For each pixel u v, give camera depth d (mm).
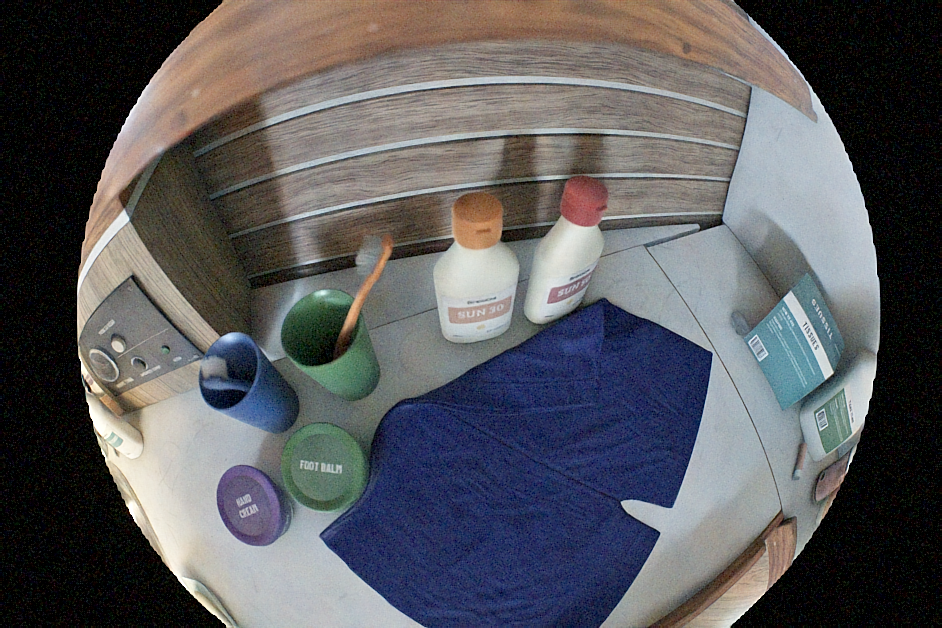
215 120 241
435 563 244
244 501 223
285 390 284
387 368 342
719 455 288
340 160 329
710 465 283
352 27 82
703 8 90
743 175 395
